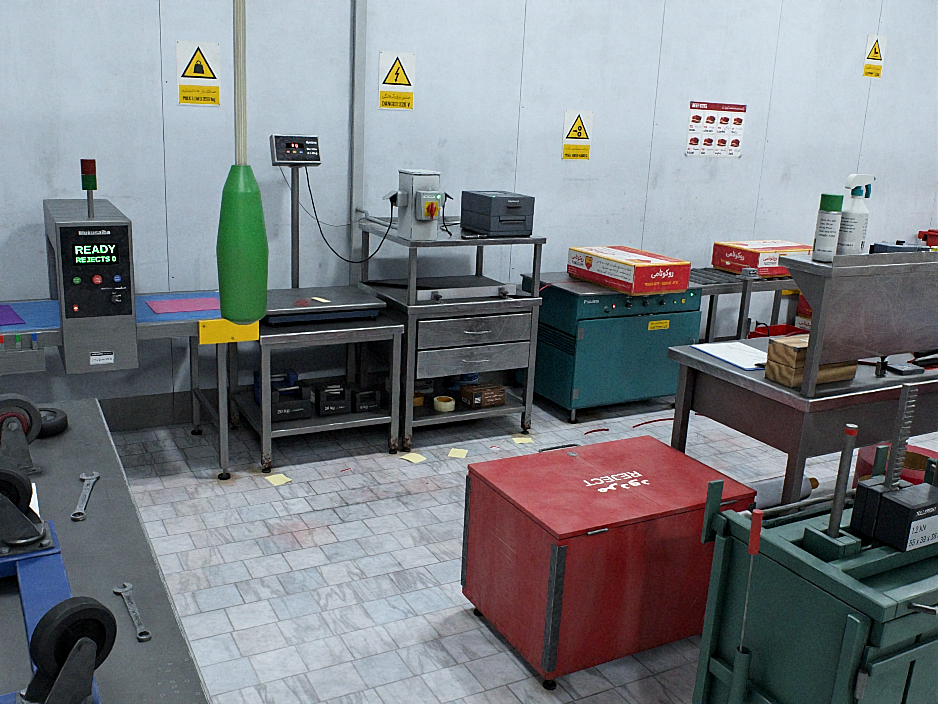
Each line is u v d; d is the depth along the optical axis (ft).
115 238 11.295
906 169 22.436
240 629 9.399
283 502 12.453
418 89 15.730
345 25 14.830
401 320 14.455
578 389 15.916
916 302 9.138
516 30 16.331
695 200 19.384
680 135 18.737
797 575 6.299
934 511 6.417
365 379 16.002
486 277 16.495
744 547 6.743
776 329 19.604
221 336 12.464
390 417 14.181
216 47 13.952
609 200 18.297
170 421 15.143
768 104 19.679
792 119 20.138
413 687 8.597
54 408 6.876
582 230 18.170
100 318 11.458
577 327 15.590
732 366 9.678
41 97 12.985
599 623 8.585
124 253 11.393
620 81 17.684
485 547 9.331
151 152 13.908
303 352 15.977
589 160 17.805
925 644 6.037
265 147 14.726
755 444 15.595
